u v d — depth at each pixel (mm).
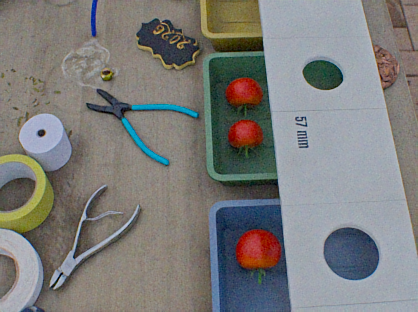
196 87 941
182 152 883
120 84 943
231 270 792
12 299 746
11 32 998
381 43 989
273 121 733
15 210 782
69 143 874
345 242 812
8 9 1024
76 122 908
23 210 782
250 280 785
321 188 688
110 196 847
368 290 628
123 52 975
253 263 747
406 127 906
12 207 837
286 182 692
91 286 781
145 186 855
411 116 916
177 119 911
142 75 952
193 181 859
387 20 1014
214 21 1006
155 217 831
